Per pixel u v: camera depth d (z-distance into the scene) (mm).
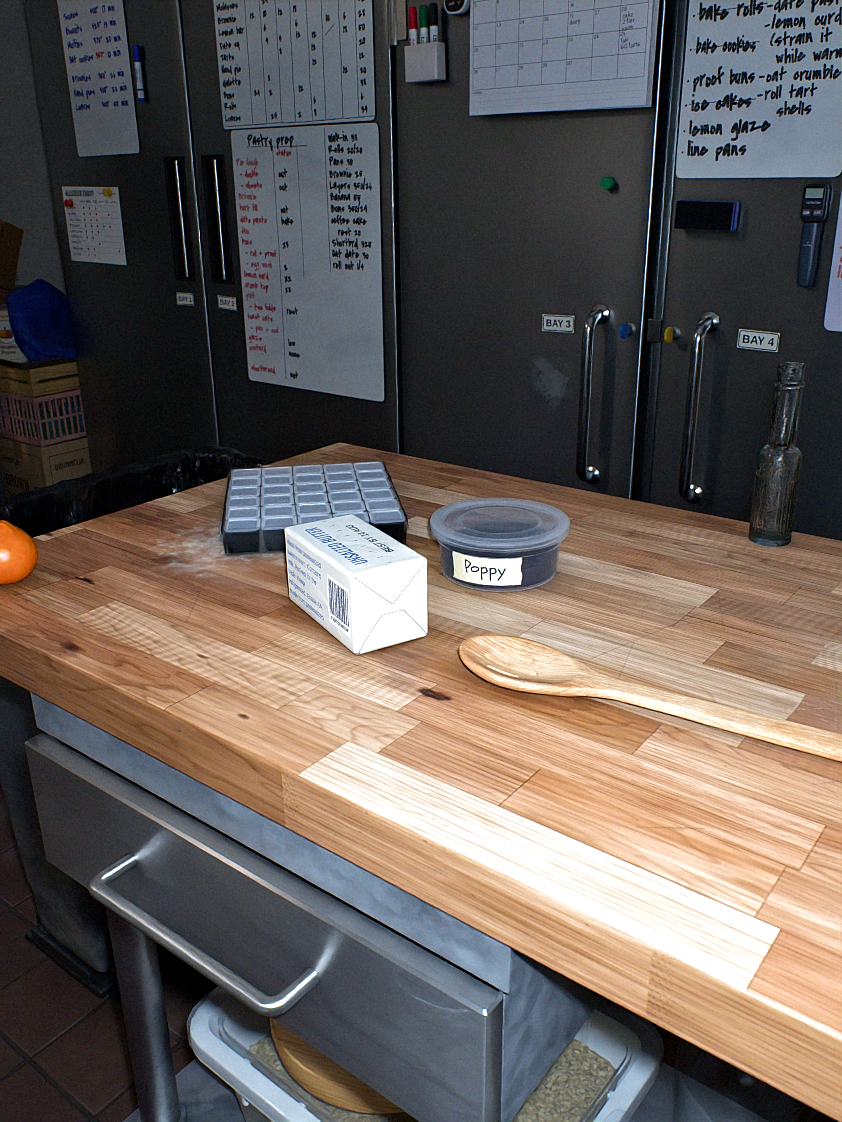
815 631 717
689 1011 424
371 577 672
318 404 2519
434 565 851
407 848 511
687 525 939
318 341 2448
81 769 709
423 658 686
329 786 542
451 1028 518
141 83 2553
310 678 660
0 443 3343
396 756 569
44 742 744
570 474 2070
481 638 671
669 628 726
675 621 737
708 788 535
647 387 1941
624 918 442
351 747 579
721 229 1692
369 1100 869
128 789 685
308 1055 880
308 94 2236
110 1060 1419
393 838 516
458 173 2021
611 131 1793
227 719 611
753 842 491
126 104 2627
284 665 679
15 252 3473
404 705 624
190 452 1622
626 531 926
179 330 2777
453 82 1965
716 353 1796
